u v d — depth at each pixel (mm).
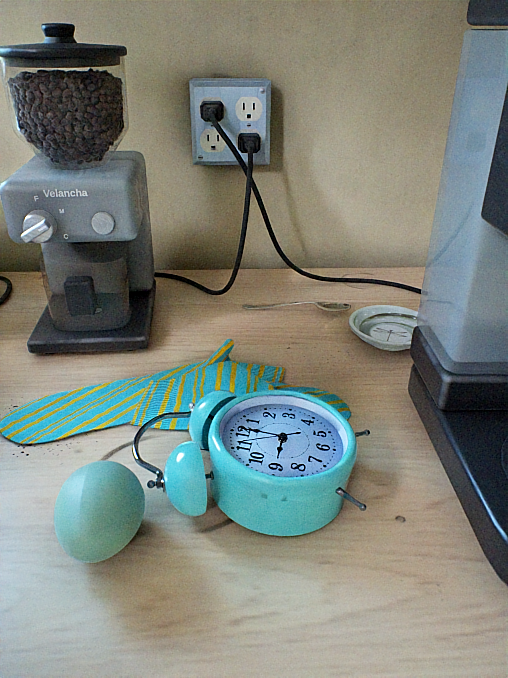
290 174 800
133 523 365
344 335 662
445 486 443
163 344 641
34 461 467
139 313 661
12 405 536
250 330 671
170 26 704
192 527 406
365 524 409
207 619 343
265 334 663
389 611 348
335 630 337
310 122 767
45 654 323
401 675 314
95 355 619
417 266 877
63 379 576
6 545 391
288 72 735
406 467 462
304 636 333
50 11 691
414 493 437
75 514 346
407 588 362
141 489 385
